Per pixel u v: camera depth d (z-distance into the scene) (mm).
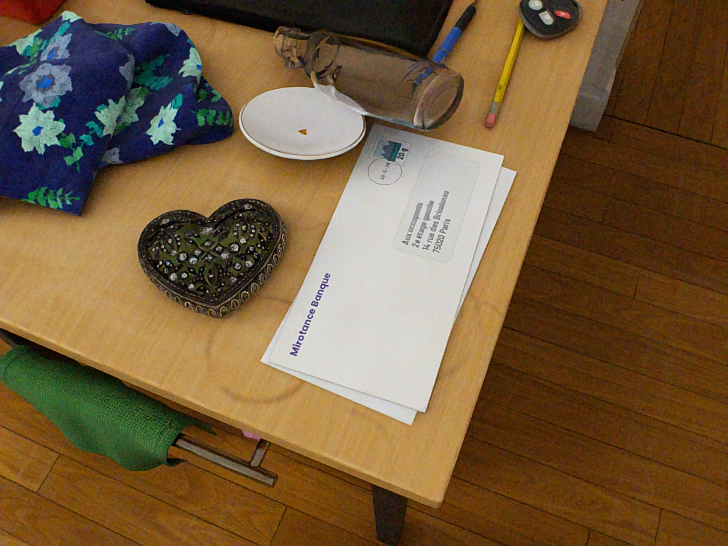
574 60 567
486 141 525
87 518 1098
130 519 1095
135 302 463
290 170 516
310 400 425
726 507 1078
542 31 568
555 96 547
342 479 1122
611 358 1214
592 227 1355
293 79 564
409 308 452
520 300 1277
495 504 1093
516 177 507
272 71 570
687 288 1280
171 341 447
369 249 476
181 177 516
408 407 418
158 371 437
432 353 435
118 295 466
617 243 1335
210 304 440
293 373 432
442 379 429
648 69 1571
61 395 512
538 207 493
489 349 439
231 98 555
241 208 493
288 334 445
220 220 489
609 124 1489
